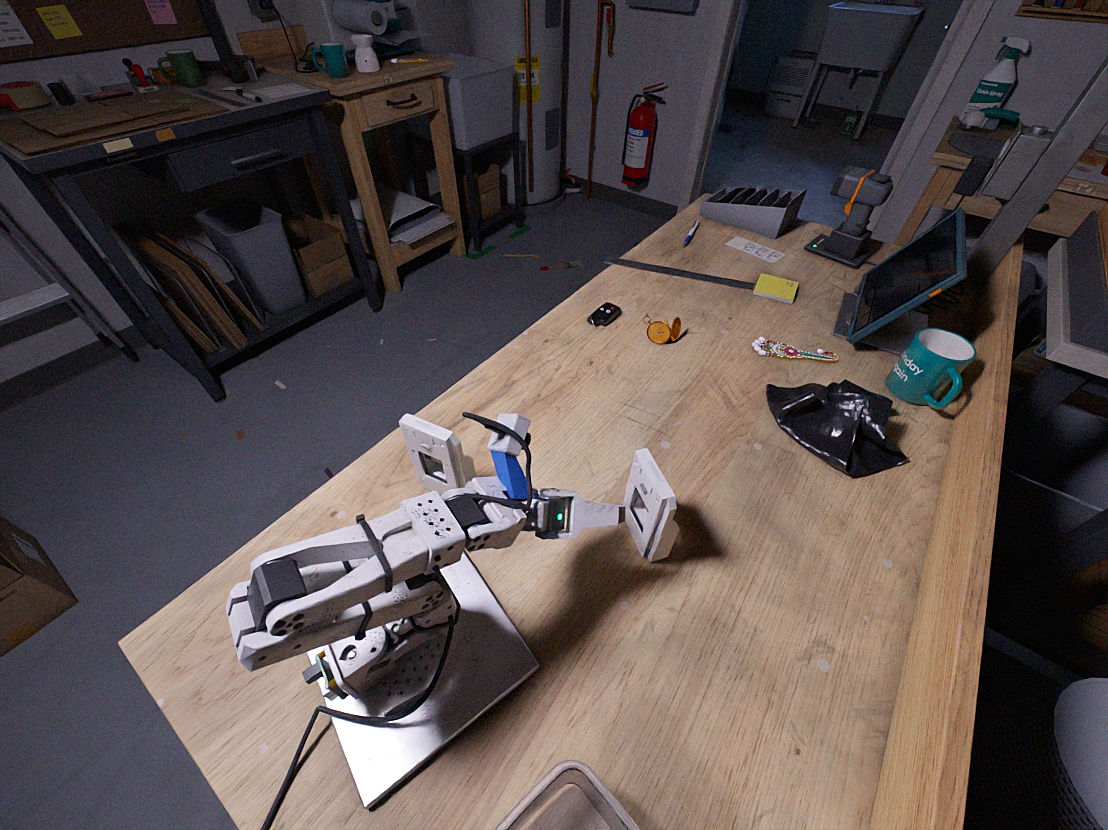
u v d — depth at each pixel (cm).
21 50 142.6
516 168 260.4
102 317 189.2
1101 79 73.1
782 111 445.5
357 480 62.4
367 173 193.5
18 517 146.5
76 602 128.2
